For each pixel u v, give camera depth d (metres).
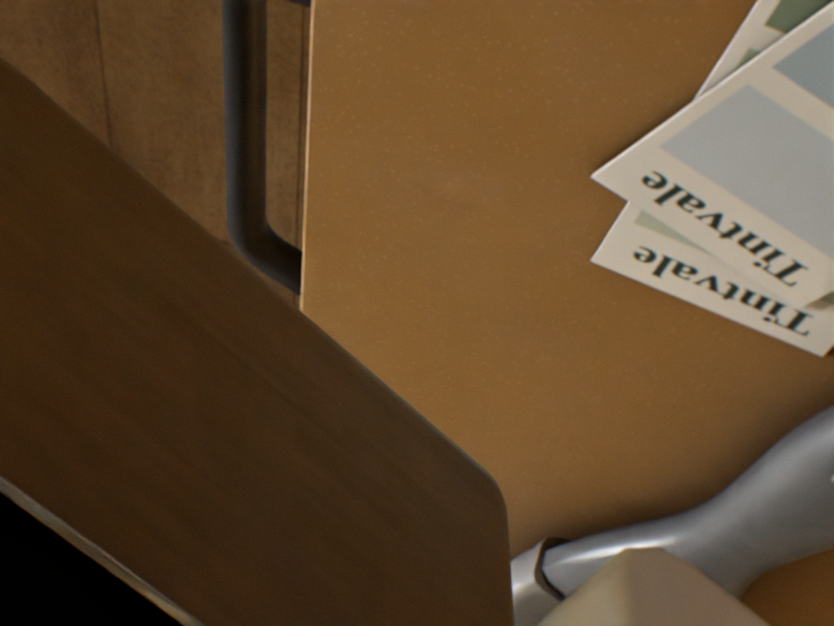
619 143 0.359
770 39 0.321
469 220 0.397
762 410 0.416
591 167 0.368
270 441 0.084
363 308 0.440
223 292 0.088
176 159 1.826
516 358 0.434
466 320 0.429
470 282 0.415
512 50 0.348
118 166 0.087
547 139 0.366
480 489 0.097
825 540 0.420
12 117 0.083
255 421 0.084
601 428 0.446
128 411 0.077
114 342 0.079
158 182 1.871
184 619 0.073
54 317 0.077
